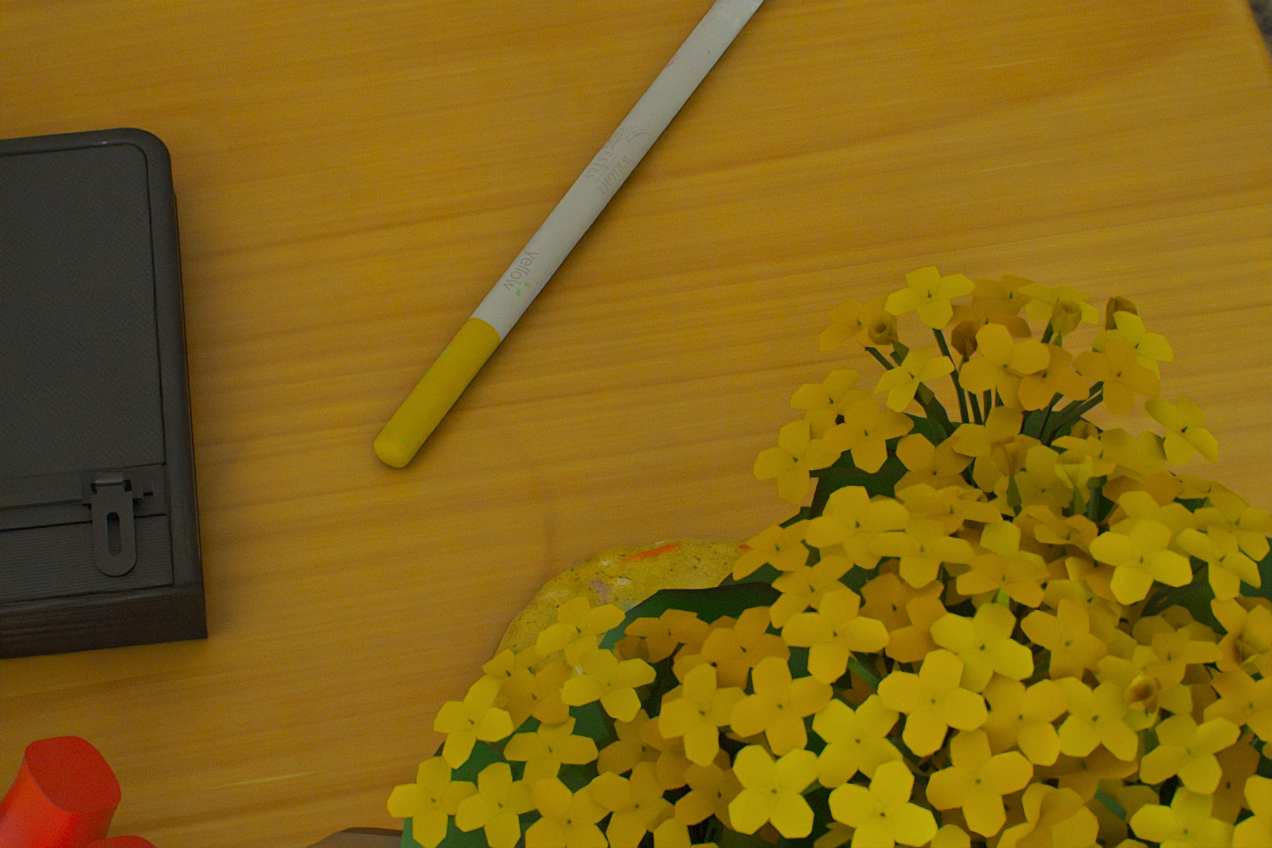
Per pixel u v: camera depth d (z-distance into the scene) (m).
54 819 0.602
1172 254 0.769
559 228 0.761
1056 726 0.438
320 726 0.696
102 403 0.721
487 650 0.707
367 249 0.768
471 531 0.724
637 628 0.495
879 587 0.439
